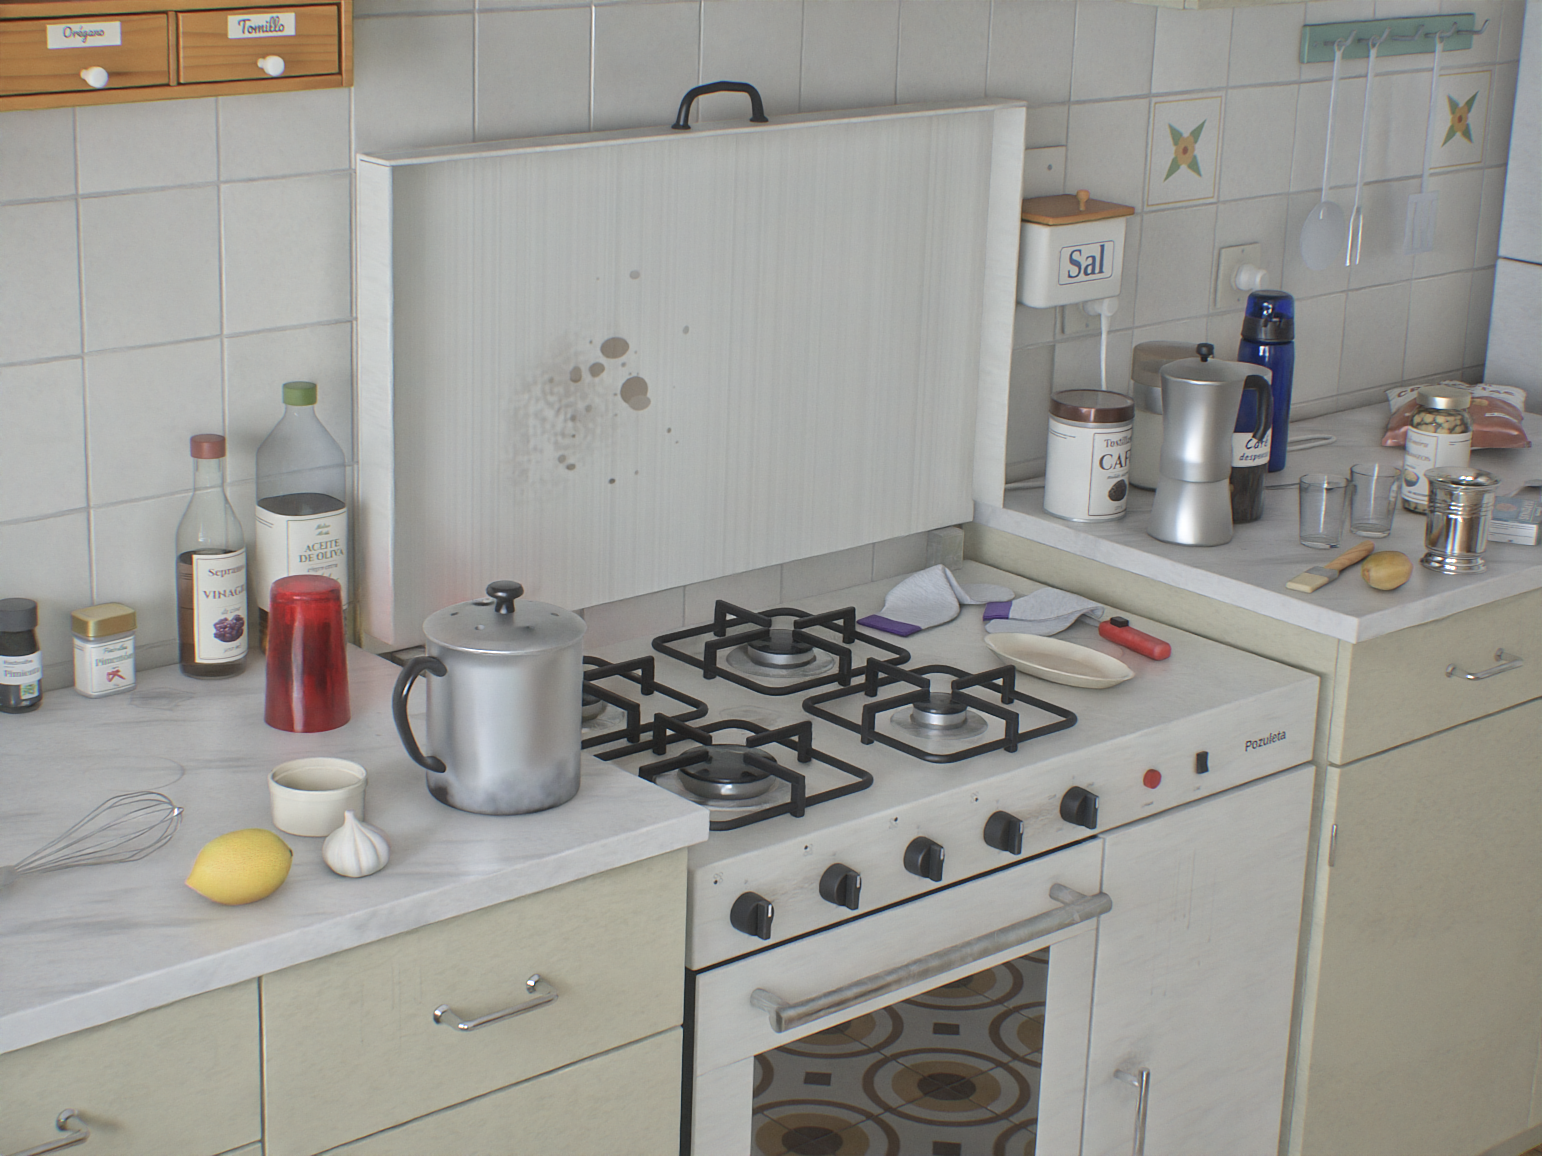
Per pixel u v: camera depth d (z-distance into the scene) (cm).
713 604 328.4
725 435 315.9
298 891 228.1
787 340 318.6
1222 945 309.8
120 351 268.5
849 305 323.8
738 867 256.8
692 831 247.3
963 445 342.4
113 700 269.2
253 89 258.3
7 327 259.9
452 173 282.4
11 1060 207.8
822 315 321.3
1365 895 324.4
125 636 269.9
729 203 307.9
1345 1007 327.4
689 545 316.3
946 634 320.3
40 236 259.9
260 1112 224.6
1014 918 284.4
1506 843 342.5
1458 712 328.1
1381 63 387.9
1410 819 326.8
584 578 307.1
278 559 277.1
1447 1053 345.3
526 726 242.3
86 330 265.4
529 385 295.5
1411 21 388.0
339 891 228.4
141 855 234.0
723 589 328.9
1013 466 357.5
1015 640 314.9
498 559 298.5
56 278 262.0
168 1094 218.1
